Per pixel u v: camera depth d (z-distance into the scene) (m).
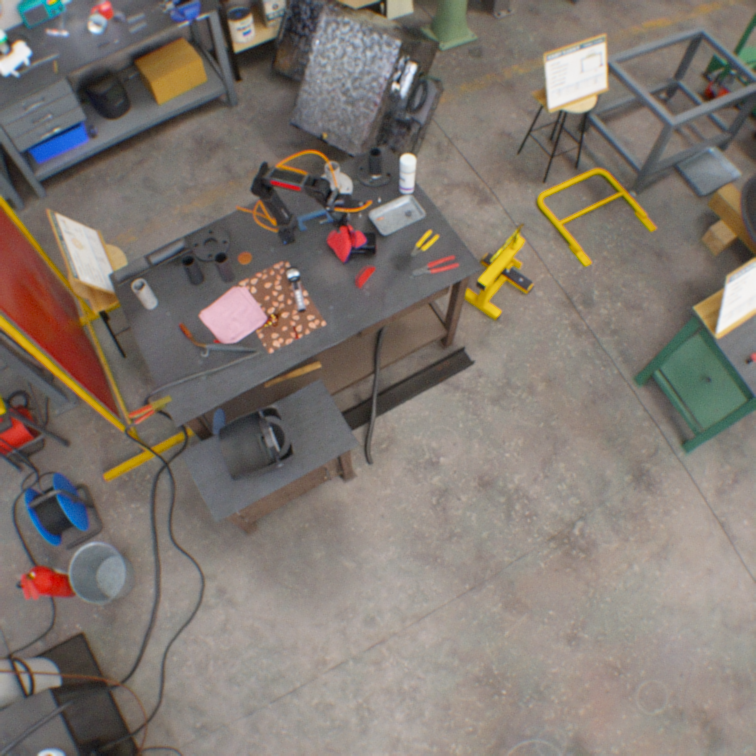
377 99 3.272
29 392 3.277
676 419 3.233
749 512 3.044
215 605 2.891
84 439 3.183
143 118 3.764
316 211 2.741
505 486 3.107
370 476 3.125
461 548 2.997
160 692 2.724
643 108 4.059
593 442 3.188
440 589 2.927
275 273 2.640
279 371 2.482
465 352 3.361
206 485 2.497
